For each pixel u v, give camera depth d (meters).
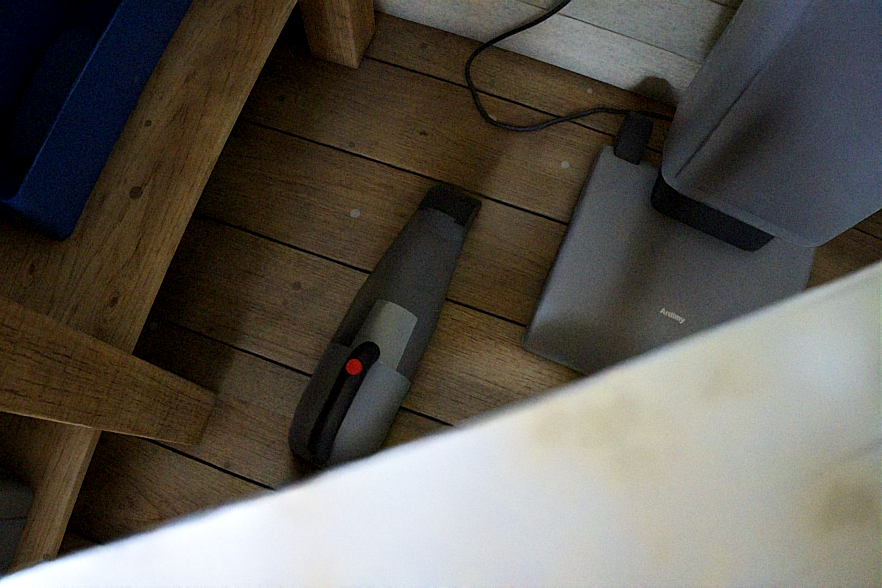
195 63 0.718
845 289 0.149
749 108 0.542
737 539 0.136
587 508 0.137
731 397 0.143
